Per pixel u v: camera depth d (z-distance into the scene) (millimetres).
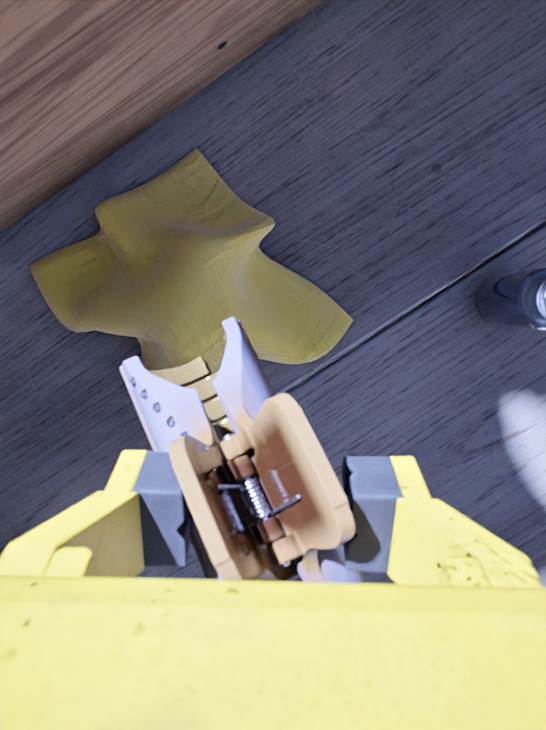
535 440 411
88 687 64
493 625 72
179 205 397
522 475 414
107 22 263
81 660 67
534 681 65
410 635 70
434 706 62
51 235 406
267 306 394
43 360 416
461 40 384
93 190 402
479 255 399
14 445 424
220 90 392
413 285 402
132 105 351
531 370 406
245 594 76
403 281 402
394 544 114
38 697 62
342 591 77
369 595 77
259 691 63
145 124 387
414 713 61
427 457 415
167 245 372
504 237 397
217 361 379
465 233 397
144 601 75
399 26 384
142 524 114
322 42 387
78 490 426
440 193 395
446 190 395
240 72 391
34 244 407
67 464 424
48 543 95
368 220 398
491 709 62
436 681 65
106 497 109
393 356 408
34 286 411
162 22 290
